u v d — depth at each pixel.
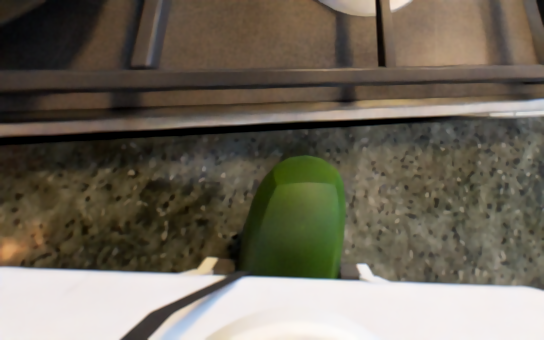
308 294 0.089
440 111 0.193
